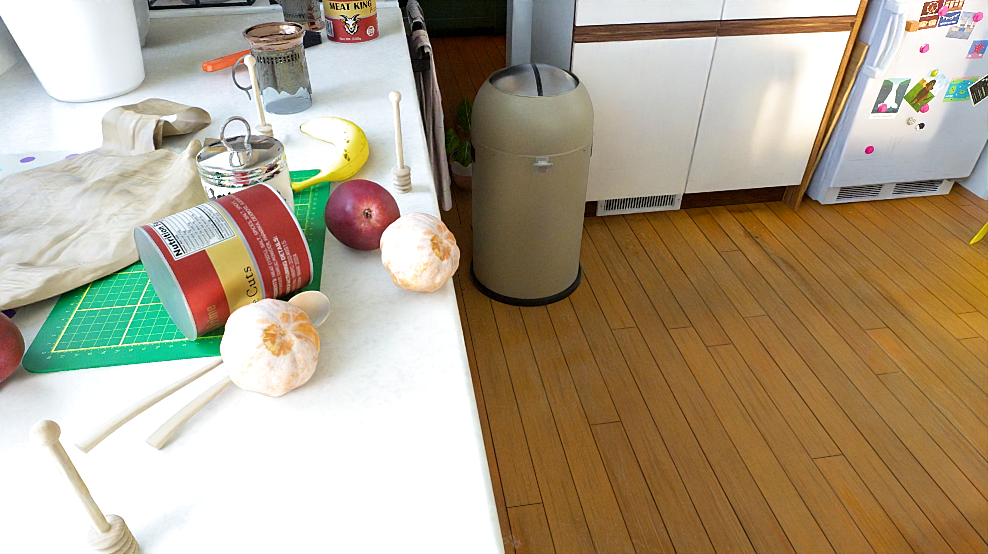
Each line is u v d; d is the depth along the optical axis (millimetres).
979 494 1428
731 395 1675
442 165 1749
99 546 332
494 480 1466
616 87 2027
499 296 1980
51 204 649
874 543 1335
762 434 1570
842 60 2087
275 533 366
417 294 546
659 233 2309
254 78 733
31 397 450
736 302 1988
